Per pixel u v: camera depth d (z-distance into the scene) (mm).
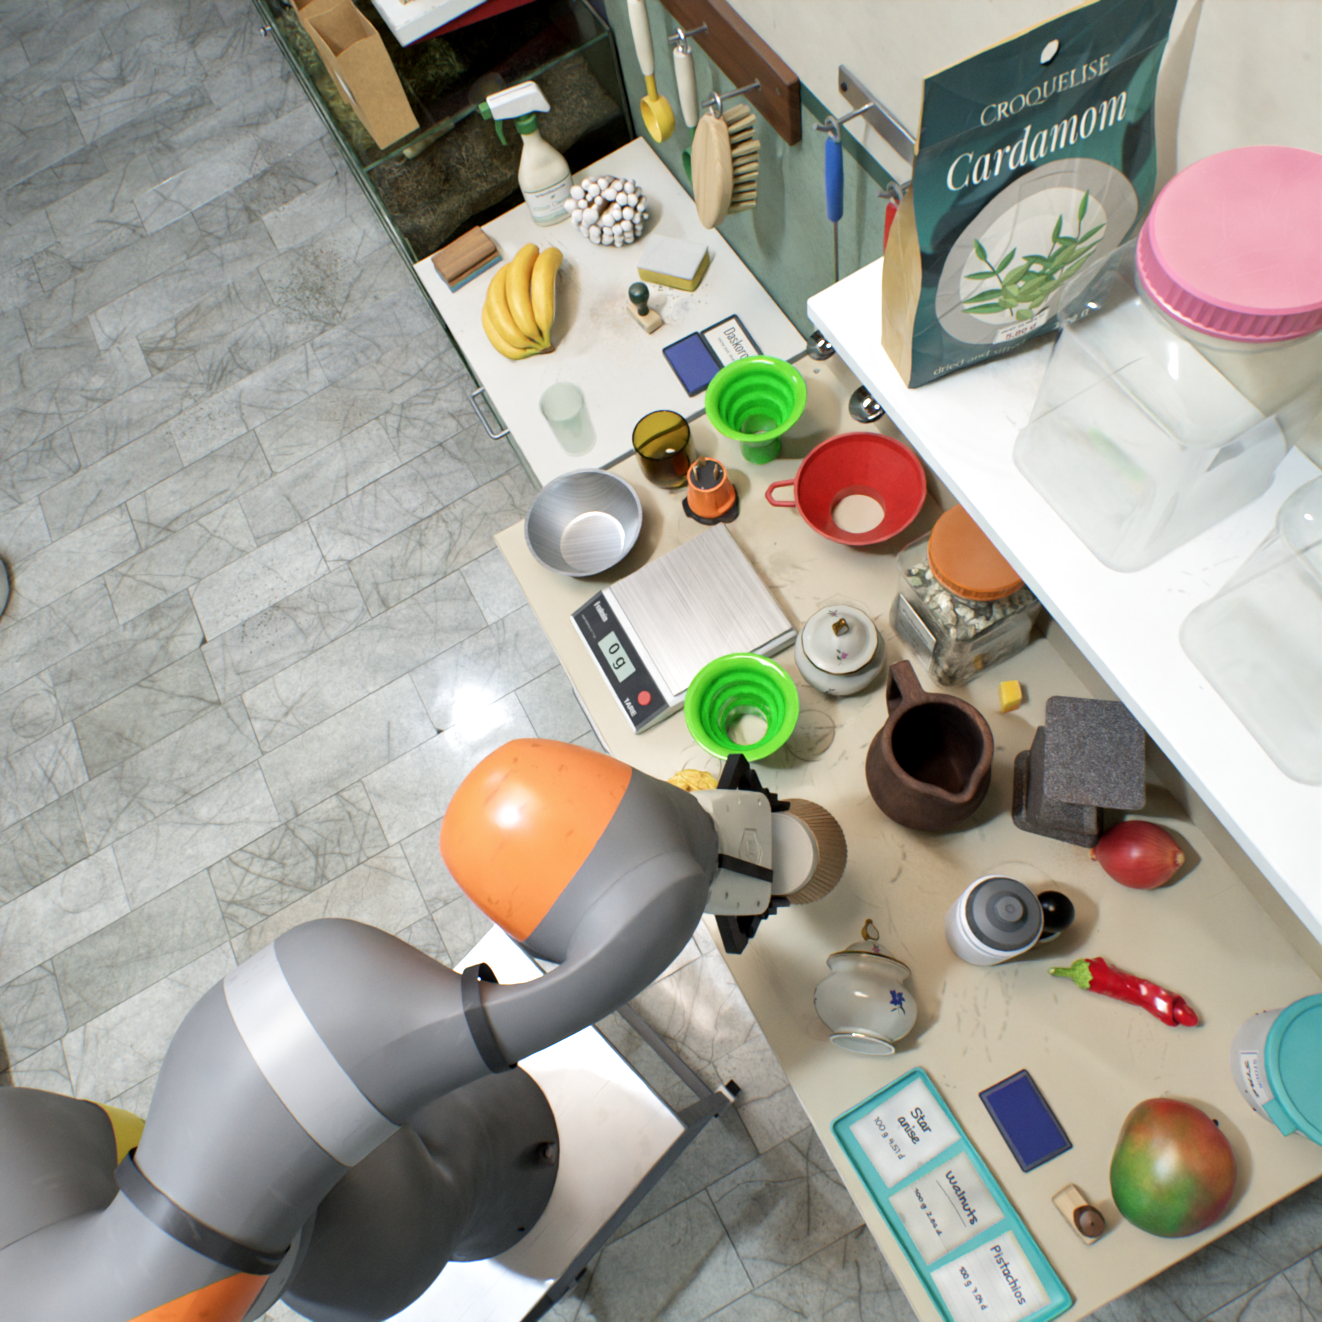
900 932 1069
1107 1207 947
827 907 1093
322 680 2310
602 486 1297
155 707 2369
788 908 1100
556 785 584
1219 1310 1585
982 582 958
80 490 2661
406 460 2494
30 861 2281
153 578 2508
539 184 1507
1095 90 566
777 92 1059
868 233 1075
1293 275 459
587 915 569
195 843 2220
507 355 1485
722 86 1228
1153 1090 974
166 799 2273
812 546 1253
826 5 914
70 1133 572
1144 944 1022
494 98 1387
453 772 2165
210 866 2196
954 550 975
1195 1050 980
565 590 1296
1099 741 930
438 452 2485
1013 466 696
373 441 2535
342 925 580
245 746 2284
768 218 1316
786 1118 1800
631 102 1593
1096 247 647
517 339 1456
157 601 2480
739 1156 1791
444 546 2380
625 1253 1770
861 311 767
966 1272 944
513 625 2268
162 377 2754
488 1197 1080
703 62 1243
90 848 2264
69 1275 489
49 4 3510
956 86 537
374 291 2722
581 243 1559
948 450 710
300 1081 522
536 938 589
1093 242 638
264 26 3235
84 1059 2086
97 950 2170
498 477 2423
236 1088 517
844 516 1260
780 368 1228
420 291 2487
